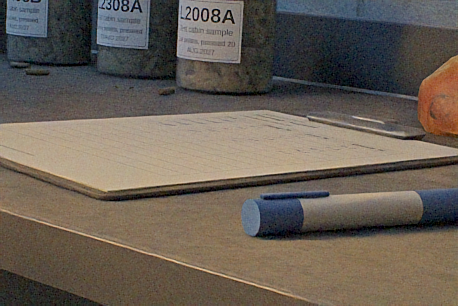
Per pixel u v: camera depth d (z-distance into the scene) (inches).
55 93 39.54
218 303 18.80
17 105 36.11
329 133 33.05
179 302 19.37
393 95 44.54
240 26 41.34
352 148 30.65
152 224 21.58
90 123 32.25
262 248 20.30
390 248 20.84
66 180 24.53
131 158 27.27
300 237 21.26
